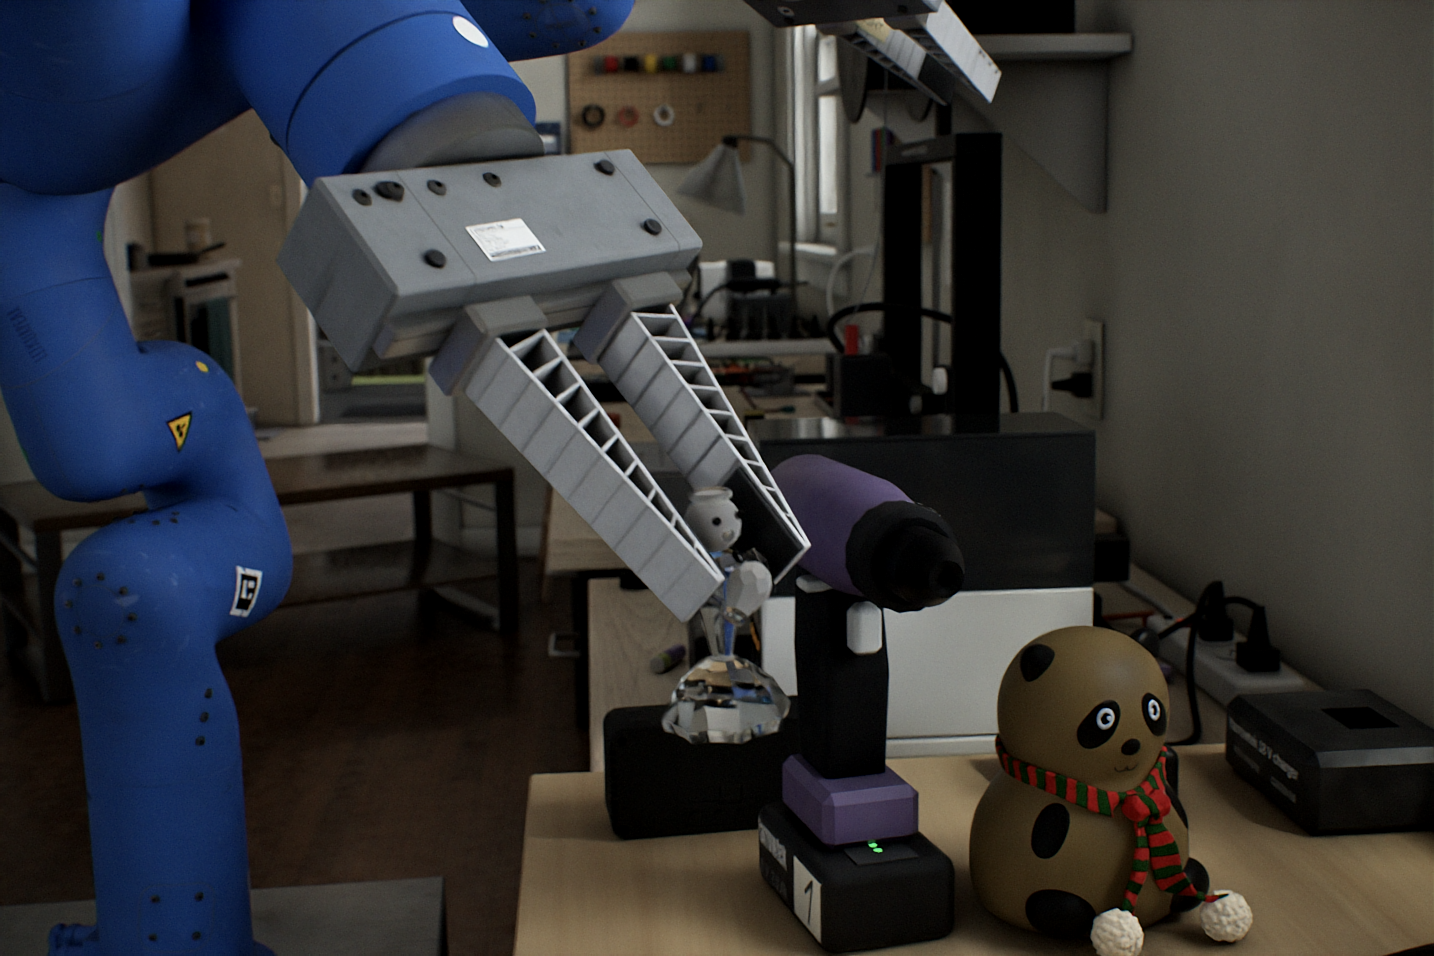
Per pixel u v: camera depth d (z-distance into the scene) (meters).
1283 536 1.494
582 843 0.982
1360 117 1.321
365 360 0.481
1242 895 0.892
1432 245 1.215
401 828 3.105
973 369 1.449
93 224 1.041
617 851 0.969
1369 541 1.329
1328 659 1.410
